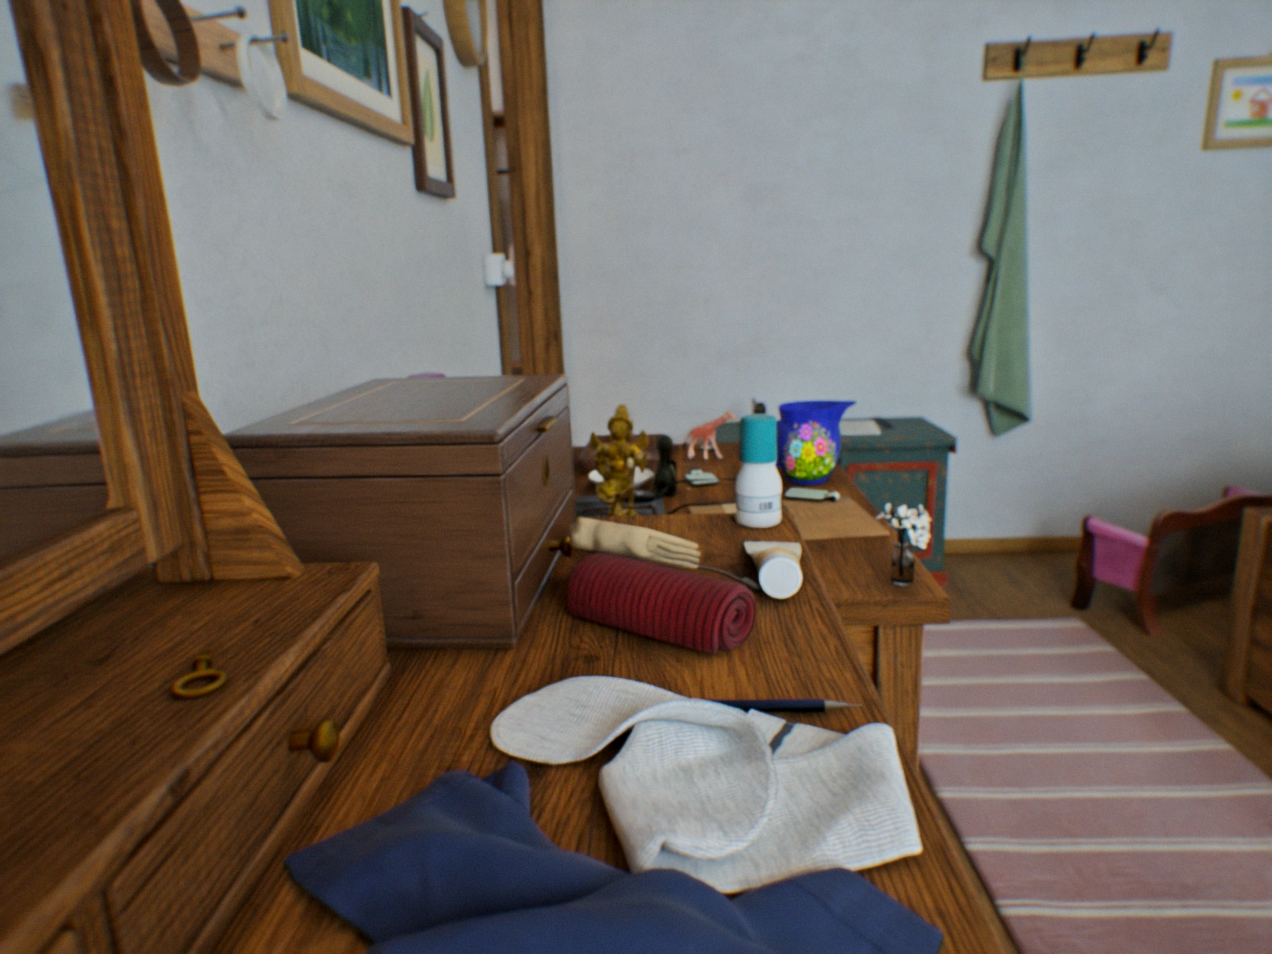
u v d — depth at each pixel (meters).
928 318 2.977
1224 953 1.371
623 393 3.078
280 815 0.393
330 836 0.392
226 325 0.757
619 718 0.475
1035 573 2.953
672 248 2.948
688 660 0.552
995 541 3.156
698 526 0.823
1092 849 1.606
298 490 0.561
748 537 0.786
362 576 0.500
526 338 2.984
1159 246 2.894
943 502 2.720
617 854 0.376
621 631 0.598
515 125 2.812
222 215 0.757
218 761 0.342
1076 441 3.066
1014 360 2.873
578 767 0.441
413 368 1.302
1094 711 2.070
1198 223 2.872
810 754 0.431
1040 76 2.758
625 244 2.950
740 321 3.001
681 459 1.526
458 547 0.561
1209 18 2.723
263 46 0.746
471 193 1.726
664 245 2.946
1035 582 2.875
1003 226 2.798
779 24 2.765
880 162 2.857
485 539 0.558
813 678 0.523
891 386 3.039
